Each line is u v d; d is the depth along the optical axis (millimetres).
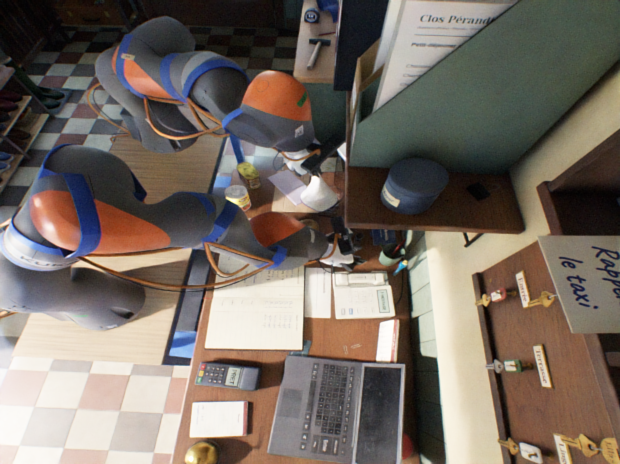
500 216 534
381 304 1058
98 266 535
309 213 1277
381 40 462
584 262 285
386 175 571
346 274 1100
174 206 575
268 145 710
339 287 1103
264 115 652
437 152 529
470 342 682
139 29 763
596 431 352
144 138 1384
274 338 1040
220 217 624
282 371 1007
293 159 779
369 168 578
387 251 1113
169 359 1081
